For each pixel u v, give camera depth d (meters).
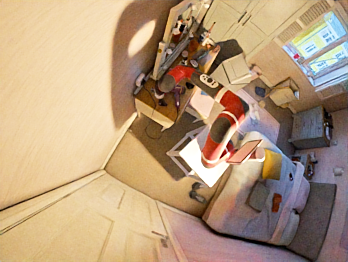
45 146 0.381
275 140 2.456
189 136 1.873
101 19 0.311
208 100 1.642
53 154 0.454
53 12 0.165
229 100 0.606
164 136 1.894
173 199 1.752
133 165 1.716
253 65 2.521
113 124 1.120
